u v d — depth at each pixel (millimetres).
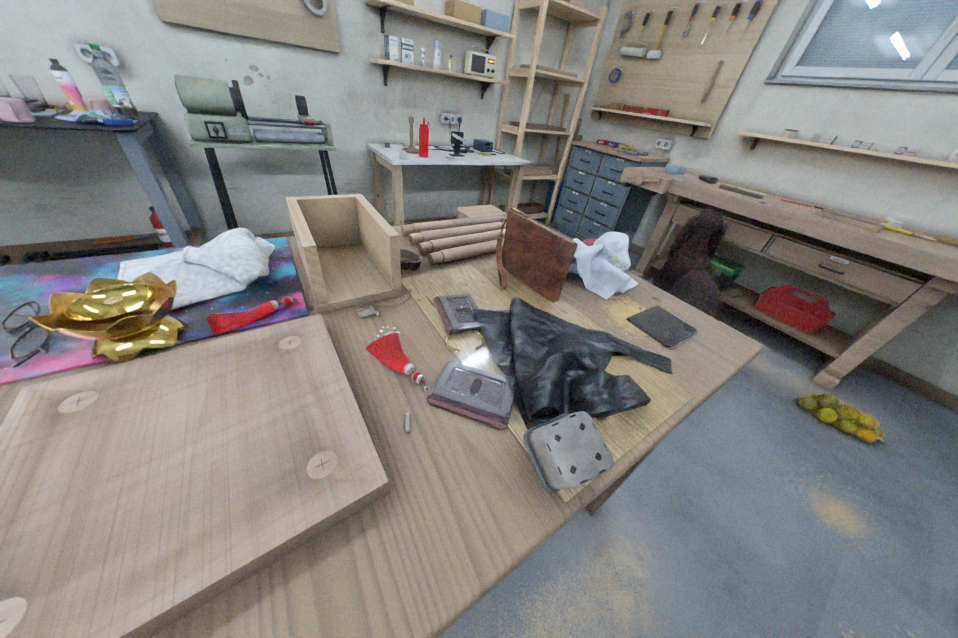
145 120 1491
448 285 640
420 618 238
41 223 1711
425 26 2167
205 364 377
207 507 259
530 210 3412
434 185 2883
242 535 246
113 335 363
